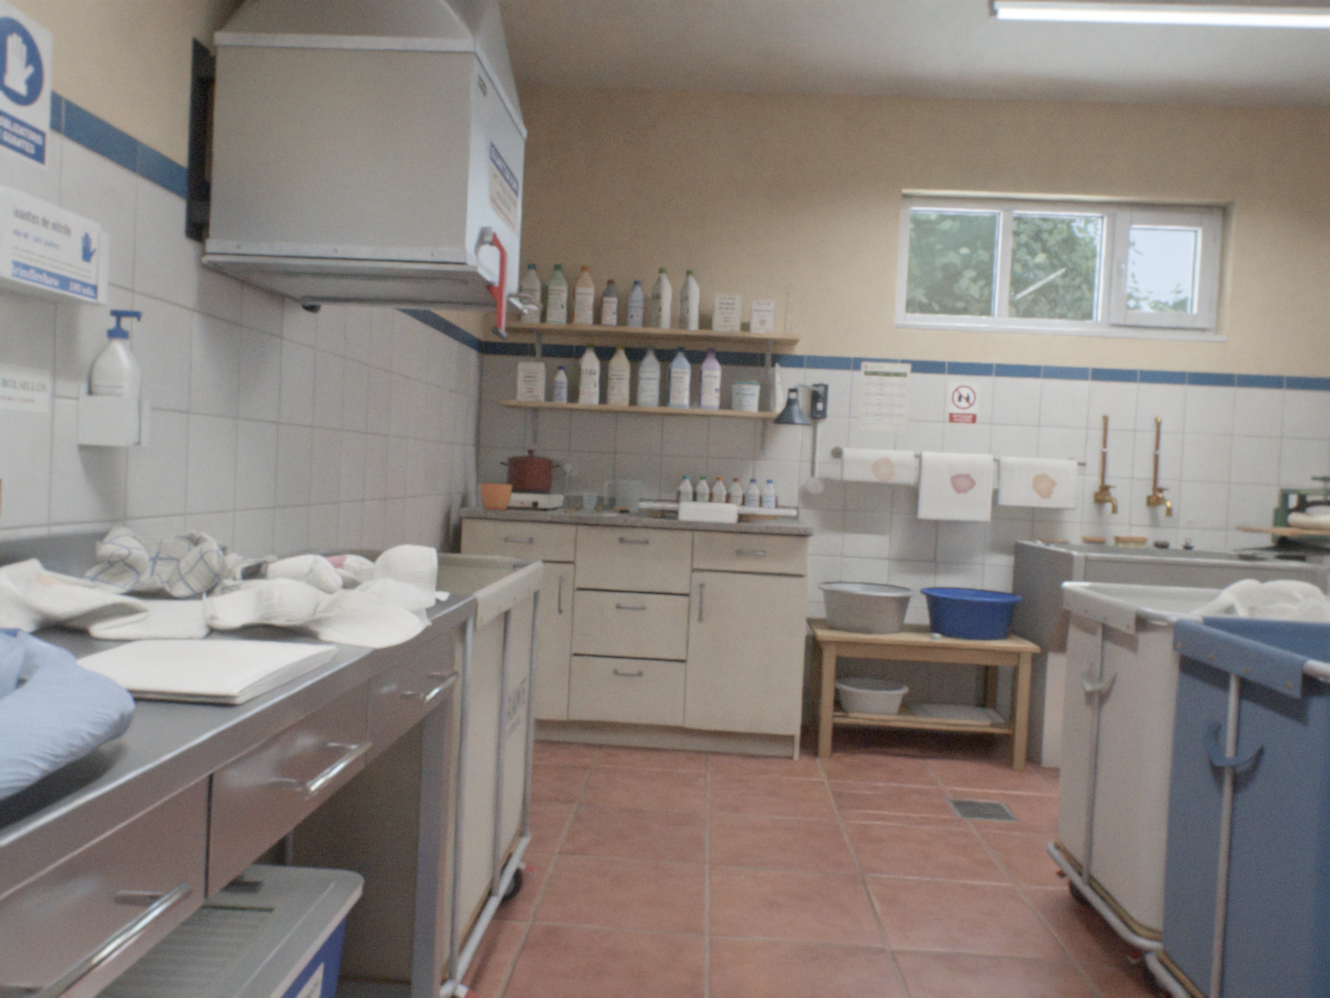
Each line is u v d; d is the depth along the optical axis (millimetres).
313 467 2595
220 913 1403
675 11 3604
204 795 824
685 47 3906
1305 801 1562
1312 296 4214
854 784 3548
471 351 4201
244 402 2196
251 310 2207
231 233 1910
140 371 1658
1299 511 4111
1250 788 1717
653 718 3821
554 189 4377
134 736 764
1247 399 4237
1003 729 3884
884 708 3967
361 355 2904
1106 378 4266
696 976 2141
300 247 1899
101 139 1647
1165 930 2000
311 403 2561
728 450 4359
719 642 3801
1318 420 4223
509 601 2090
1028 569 4092
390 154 1890
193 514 2005
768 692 3795
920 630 4094
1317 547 4029
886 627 3932
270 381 2319
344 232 1898
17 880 568
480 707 1978
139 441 1681
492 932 2295
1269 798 1659
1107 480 4275
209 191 2001
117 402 1617
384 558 1559
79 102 1587
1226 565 3572
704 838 2953
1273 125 4208
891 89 4222
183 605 1369
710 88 4309
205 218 1922
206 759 780
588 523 3794
